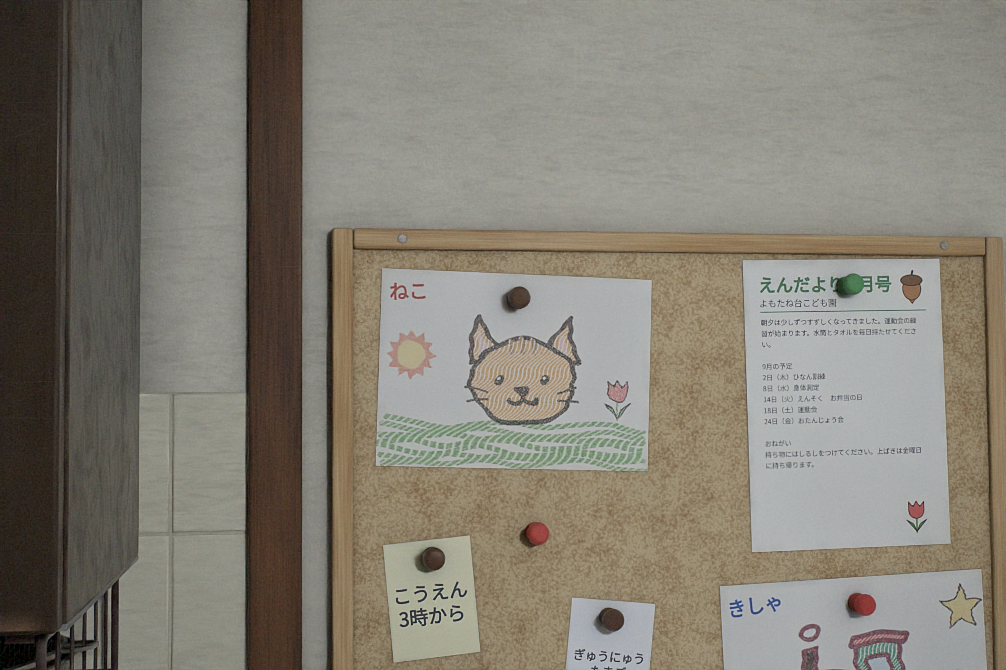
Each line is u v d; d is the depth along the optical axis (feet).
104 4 2.935
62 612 2.465
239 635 3.623
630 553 3.767
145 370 3.619
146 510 3.601
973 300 3.972
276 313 3.643
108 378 3.003
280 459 3.625
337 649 3.605
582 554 3.745
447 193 3.775
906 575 3.892
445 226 3.770
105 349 2.956
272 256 3.649
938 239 3.943
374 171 3.745
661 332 3.814
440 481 3.692
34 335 2.412
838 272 3.905
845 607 3.857
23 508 2.394
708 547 3.804
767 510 3.834
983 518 3.942
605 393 3.776
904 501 3.902
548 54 3.843
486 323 3.731
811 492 3.858
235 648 3.620
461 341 3.718
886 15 4.016
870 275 3.921
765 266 3.871
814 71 3.970
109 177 3.016
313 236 3.709
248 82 3.702
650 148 3.877
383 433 3.670
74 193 2.539
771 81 3.947
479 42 3.812
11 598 2.383
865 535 3.878
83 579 2.652
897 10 4.023
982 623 3.922
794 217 3.937
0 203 2.415
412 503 3.676
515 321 3.745
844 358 3.895
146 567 3.593
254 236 3.644
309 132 3.722
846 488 3.876
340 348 3.647
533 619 3.714
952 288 3.964
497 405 3.725
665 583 3.779
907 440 3.913
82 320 2.636
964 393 3.953
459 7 3.808
